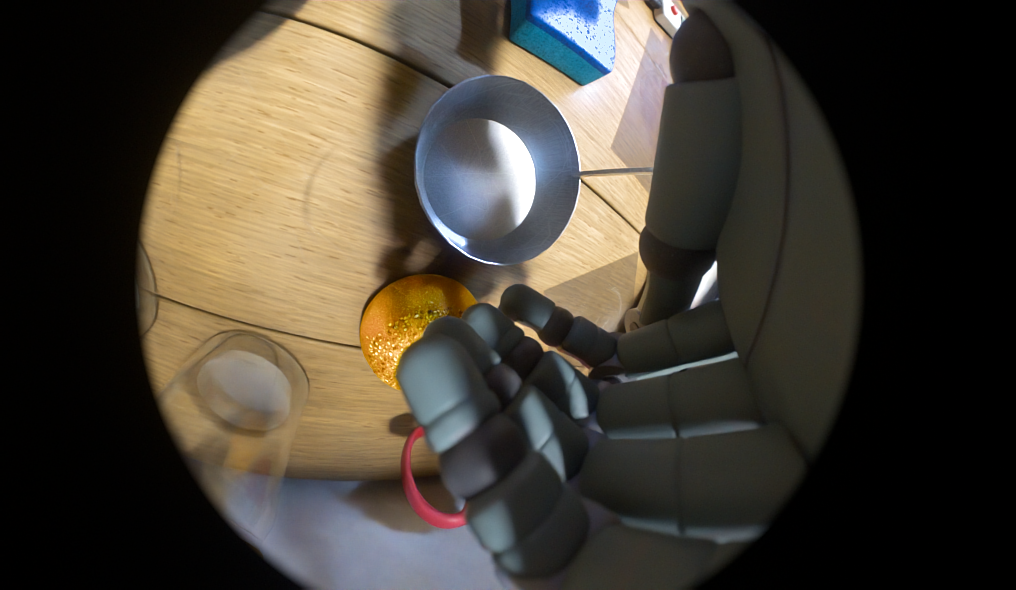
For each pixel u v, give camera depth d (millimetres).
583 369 235
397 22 71
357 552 100
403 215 107
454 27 82
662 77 155
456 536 145
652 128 166
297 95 66
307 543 86
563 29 81
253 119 60
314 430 119
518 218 132
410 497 91
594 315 208
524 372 53
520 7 78
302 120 72
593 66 101
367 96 80
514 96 86
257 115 61
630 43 126
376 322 94
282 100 64
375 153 92
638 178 176
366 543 110
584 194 154
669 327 50
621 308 228
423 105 93
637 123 156
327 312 104
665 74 153
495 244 126
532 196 131
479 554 134
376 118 86
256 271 81
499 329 57
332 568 79
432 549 126
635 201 183
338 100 76
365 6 61
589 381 53
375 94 82
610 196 167
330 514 117
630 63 133
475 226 121
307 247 91
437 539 136
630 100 145
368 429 138
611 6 84
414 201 107
